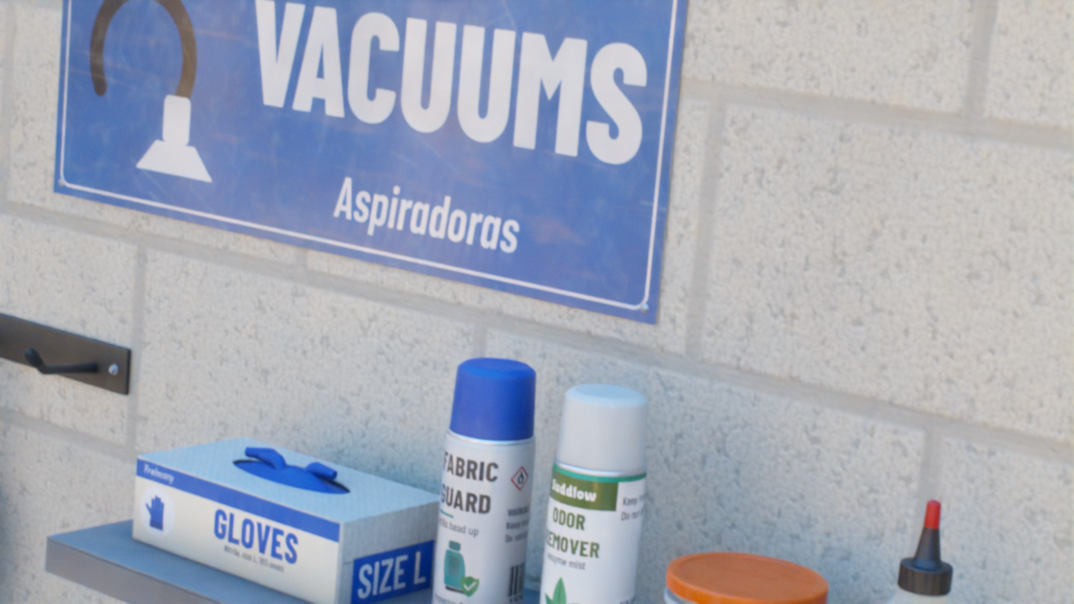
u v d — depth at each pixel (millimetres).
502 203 1706
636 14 1610
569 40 1651
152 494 1740
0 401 2130
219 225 1911
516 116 1690
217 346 1928
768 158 1551
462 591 1578
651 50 1604
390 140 1775
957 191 1459
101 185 2006
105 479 2040
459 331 1748
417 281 1772
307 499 1662
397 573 1668
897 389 1500
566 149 1662
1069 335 1417
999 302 1446
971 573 1476
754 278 1567
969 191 1454
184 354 1957
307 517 1631
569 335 1678
